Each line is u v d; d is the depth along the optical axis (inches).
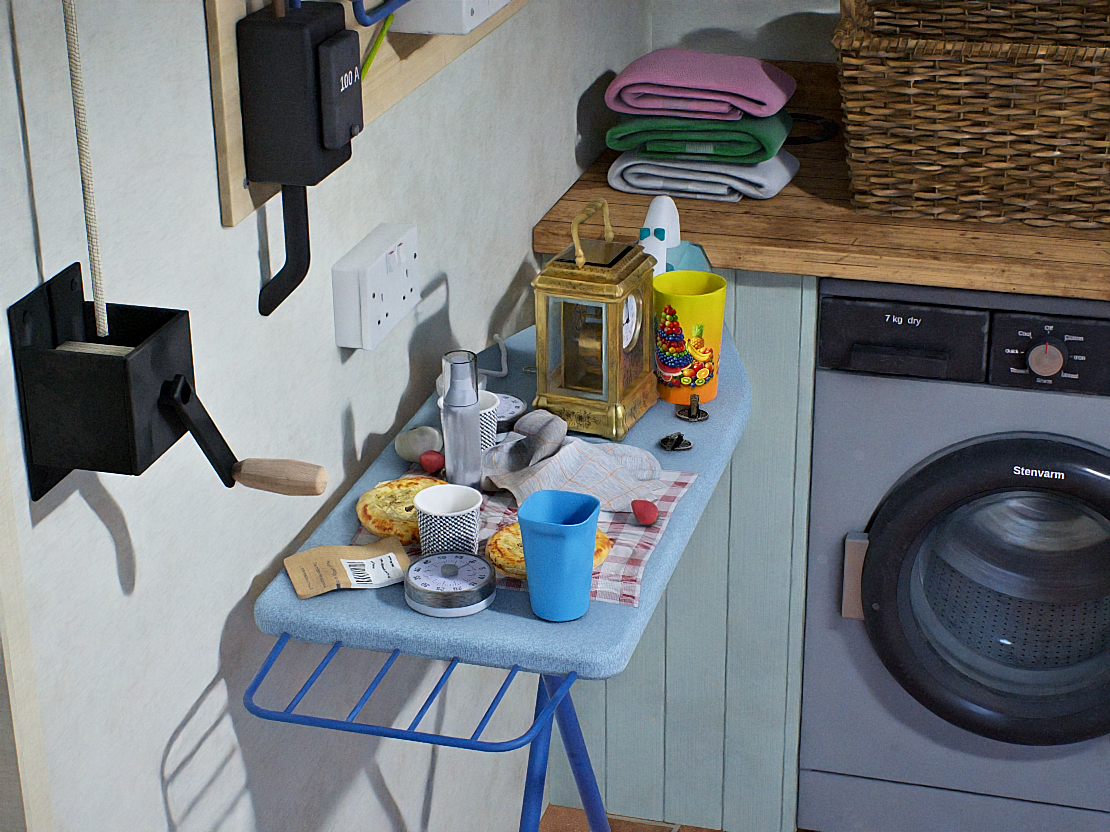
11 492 58.67
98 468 58.92
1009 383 104.97
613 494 79.08
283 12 69.28
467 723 104.83
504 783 112.72
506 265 103.34
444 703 100.74
